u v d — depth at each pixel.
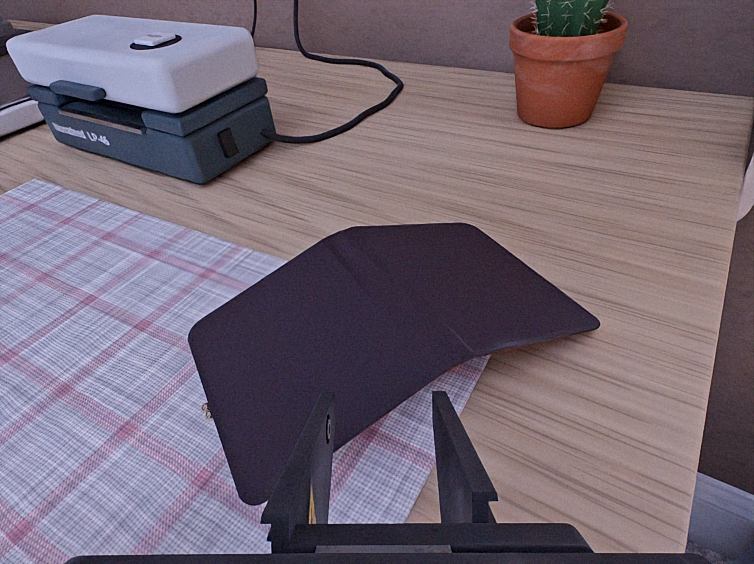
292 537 0.085
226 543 0.180
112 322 0.278
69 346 0.266
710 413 0.689
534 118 0.422
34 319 0.286
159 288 0.298
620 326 0.246
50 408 0.235
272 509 0.084
